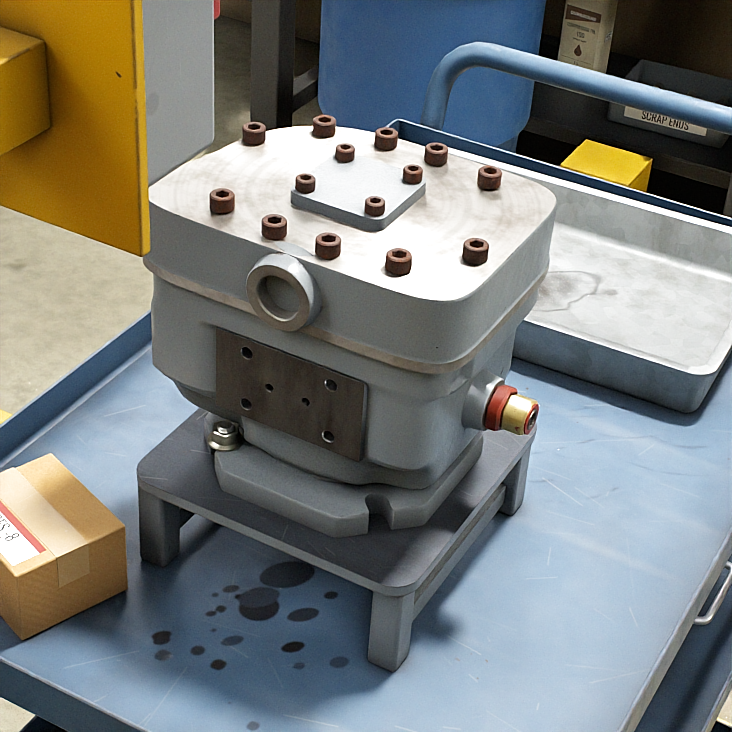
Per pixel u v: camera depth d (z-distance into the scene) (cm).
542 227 98.6
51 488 109.3
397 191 98.9
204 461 109.5
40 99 64.6
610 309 143.5
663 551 116.9
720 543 118.0
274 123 309.4
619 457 125.9
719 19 329.6
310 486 105.2
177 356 103.8
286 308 95.8
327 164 101.3
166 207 97.3
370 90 253.7
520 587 112.7
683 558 116.4
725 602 161.7
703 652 155.6
